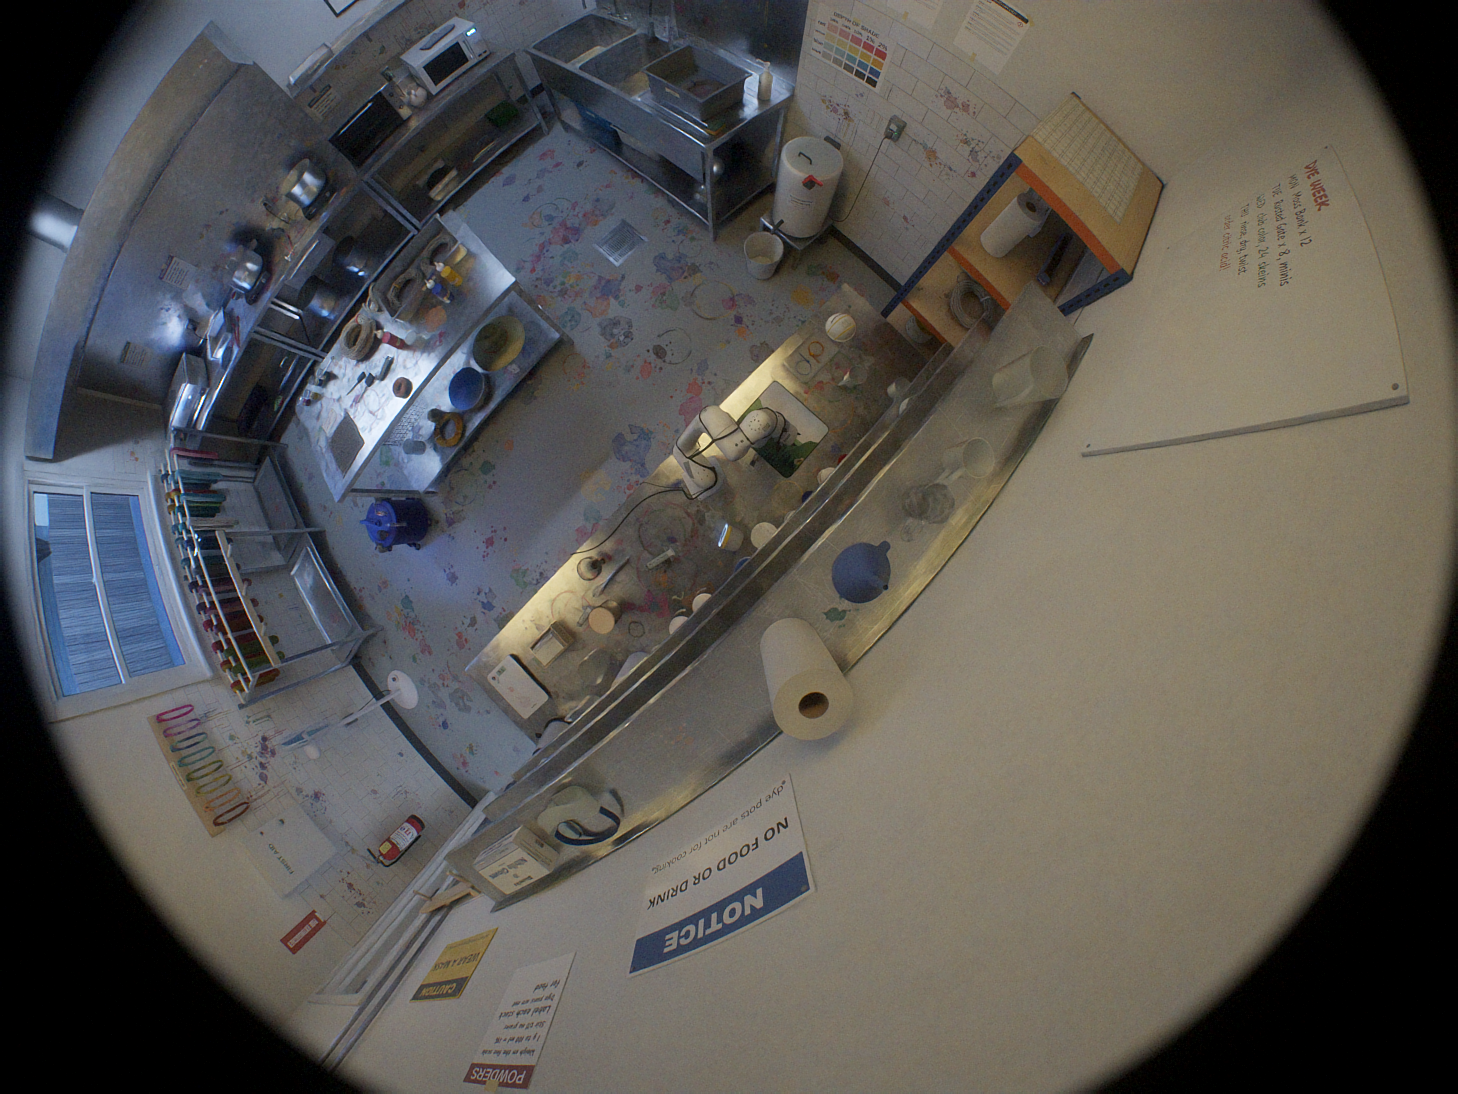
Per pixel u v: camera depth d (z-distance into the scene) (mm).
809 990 167
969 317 1527
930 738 385
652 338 2532
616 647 1457
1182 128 565
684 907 359
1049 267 1118
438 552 2369
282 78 1028
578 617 1470
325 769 1340
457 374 2228
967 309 1567
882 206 2041
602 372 2507
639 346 2526
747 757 635
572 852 633
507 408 2483
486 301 1625
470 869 611
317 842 873
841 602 709
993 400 753
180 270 1147
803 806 434
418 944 490
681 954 273
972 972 113
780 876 333
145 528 991
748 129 2272
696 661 712
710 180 1988
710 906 340
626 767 667
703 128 1731
